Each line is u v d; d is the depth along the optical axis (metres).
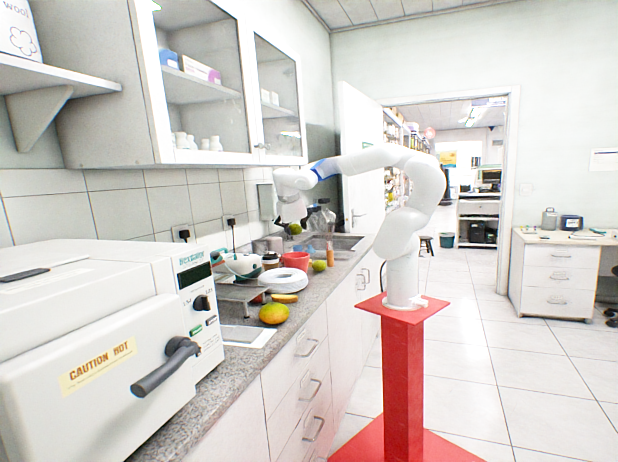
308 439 1.007
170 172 1.239
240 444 0.699
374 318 2.064
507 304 2.744
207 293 0.679
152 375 0.443
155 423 0.505
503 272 2.894
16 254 0.616
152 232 1.167
